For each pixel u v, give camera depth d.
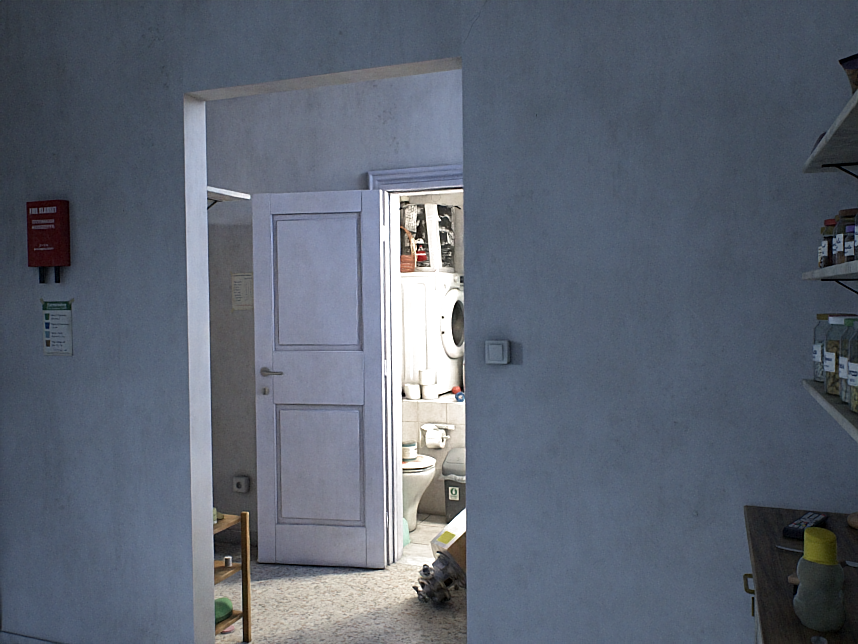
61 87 2.833
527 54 2.187
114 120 2.746
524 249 2.207
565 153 2.155
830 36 1.904
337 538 3.887
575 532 2.178
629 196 2.095
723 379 2.021
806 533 1.242
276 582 3.703
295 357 3.894
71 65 2.812
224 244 4.284
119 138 2.740
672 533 2.080
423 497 4.849
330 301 3.862
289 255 3.890
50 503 2.918
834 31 1.901
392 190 3.857
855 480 1.914
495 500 2.263
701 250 2.031
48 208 2.816
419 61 2.309
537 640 2.229
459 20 2.258
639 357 2.098
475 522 2.288
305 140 4.073
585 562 2.170
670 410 2.072
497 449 2.256
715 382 2.028
